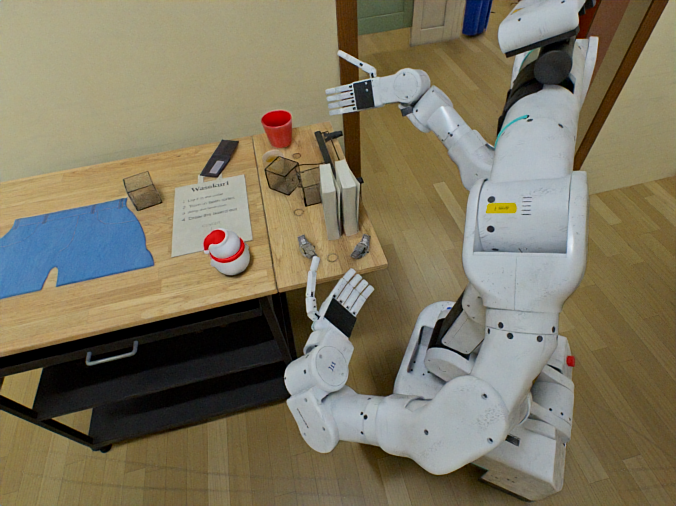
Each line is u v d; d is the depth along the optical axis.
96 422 1.546
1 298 1.027
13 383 1.826
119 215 1.201
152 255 1.096
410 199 2.459
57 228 1.181
